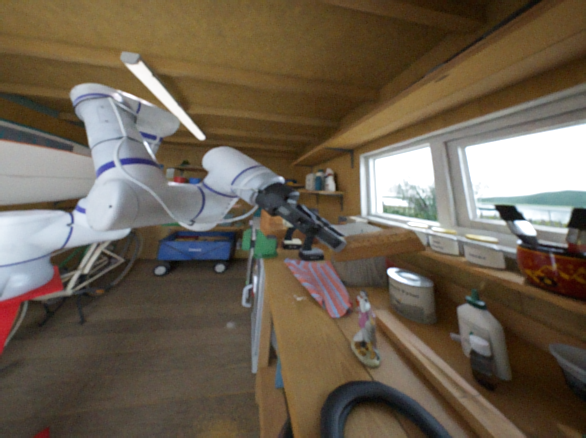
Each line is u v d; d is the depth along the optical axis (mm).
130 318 1290
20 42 790
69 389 831
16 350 1008
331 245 222
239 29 710
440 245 550
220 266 2056
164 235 2443
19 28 754
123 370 927
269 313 895
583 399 285
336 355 347
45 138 1410
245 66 921
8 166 1037
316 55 825
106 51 844
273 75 966
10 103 1310
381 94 1041
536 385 308
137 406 779
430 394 285
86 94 463
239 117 1411
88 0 625
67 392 819
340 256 225
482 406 257
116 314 1324
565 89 412
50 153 1225
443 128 671
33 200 1232
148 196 258
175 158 2694
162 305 1447
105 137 350
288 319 439
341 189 1366
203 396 829
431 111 665
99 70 1009
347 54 810
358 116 1254
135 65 786
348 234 661
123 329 1189
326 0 528
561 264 333
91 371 915
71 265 1933
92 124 389
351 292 574
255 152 2866
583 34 339
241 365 983
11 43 782
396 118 738
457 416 258
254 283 1113
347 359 339
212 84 1093
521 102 478
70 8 657
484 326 338
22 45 788
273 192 300
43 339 1087
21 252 487
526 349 382
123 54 765
